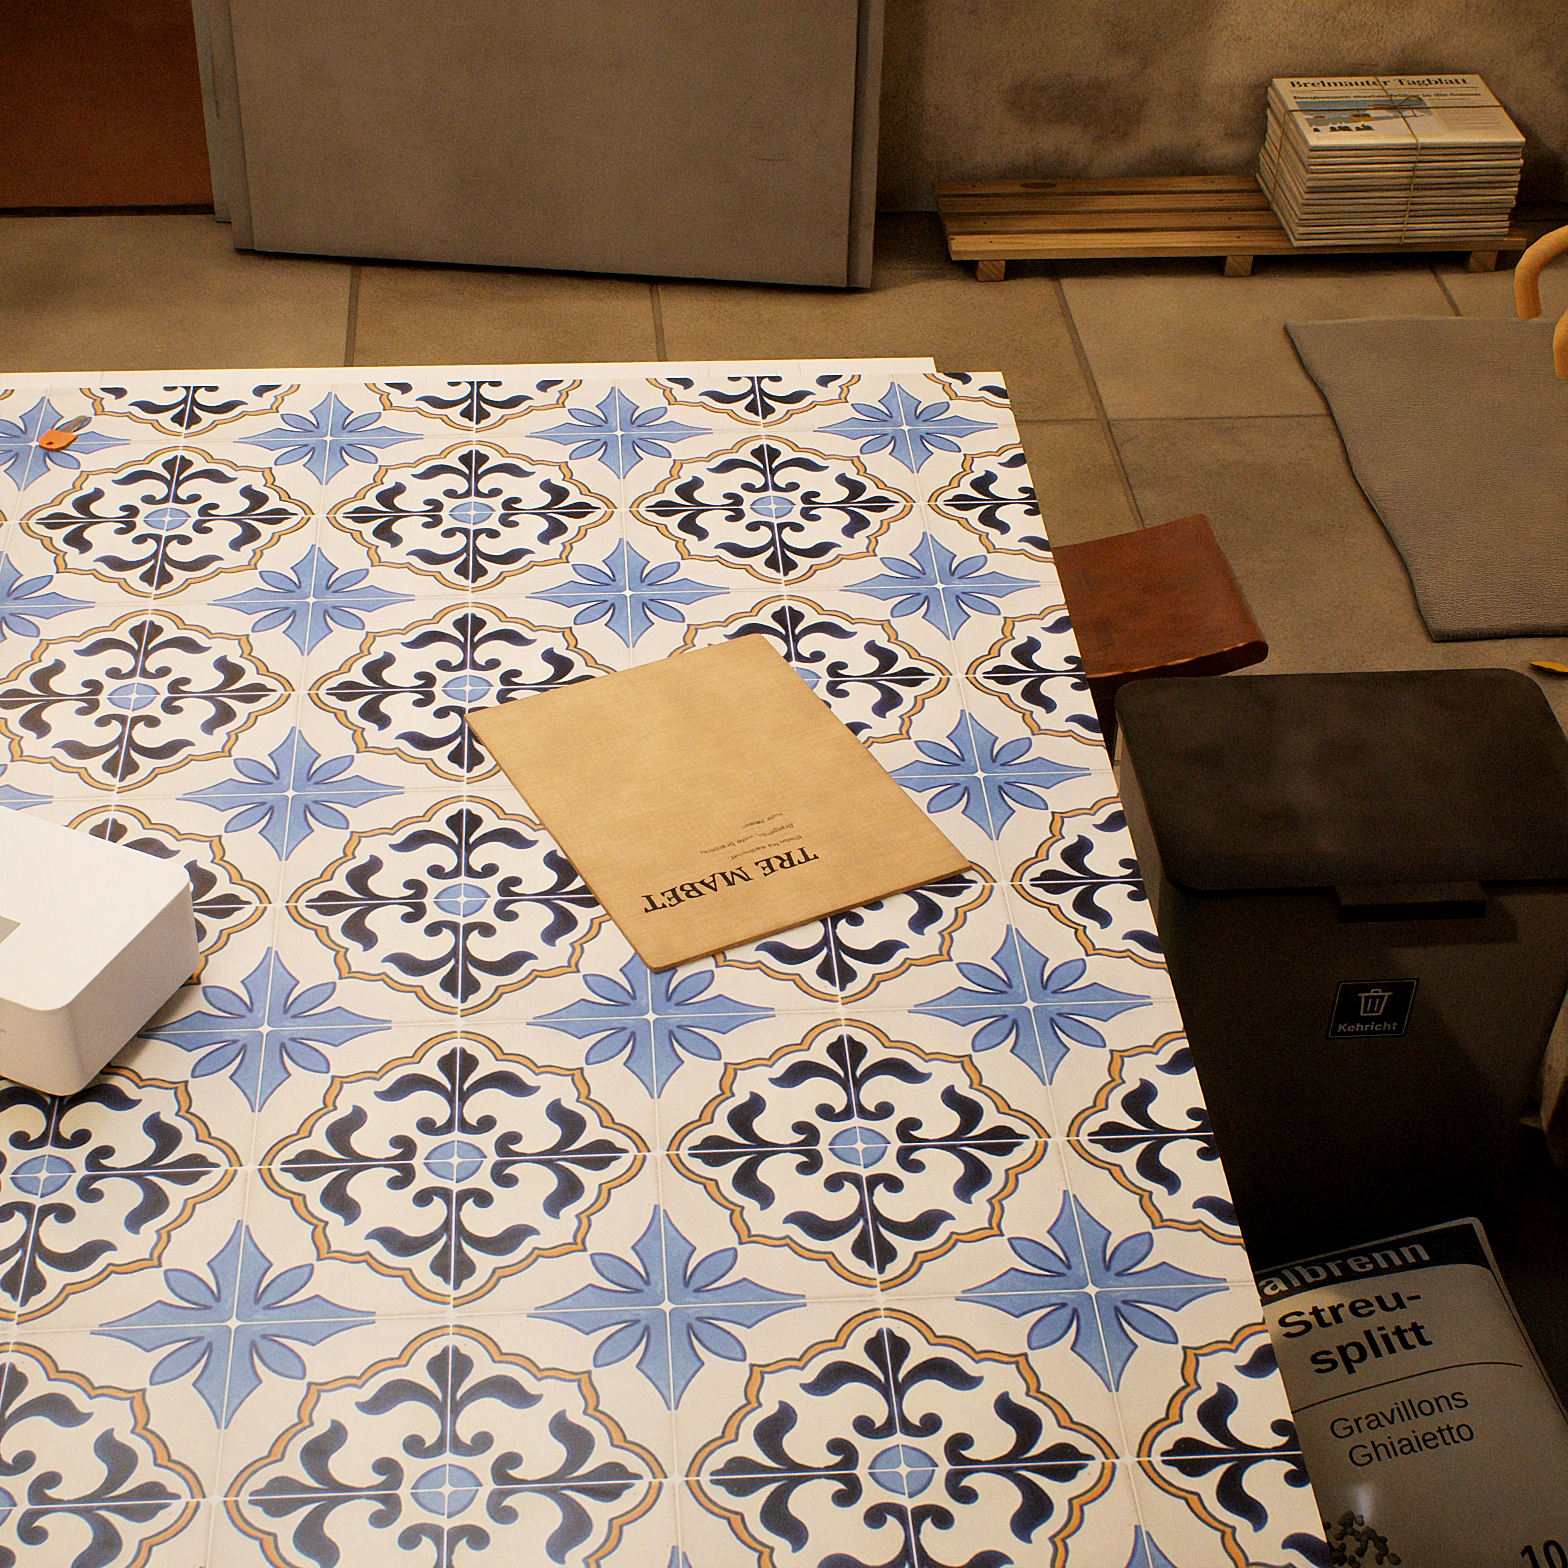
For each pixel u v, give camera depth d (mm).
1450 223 4081
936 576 1940
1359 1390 2205
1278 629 3379
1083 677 1846
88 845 1571
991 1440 1338
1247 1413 1355
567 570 1938
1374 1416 2184
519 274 4080
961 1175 1479
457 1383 1360
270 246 4078
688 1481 1316
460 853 1687
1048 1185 1474
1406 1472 2145
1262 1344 1390
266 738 1776
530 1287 1411
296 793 1731
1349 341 3941
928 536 1981
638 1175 1475
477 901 1651
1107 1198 1468
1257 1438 1342
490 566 1940
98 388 2127
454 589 1916
